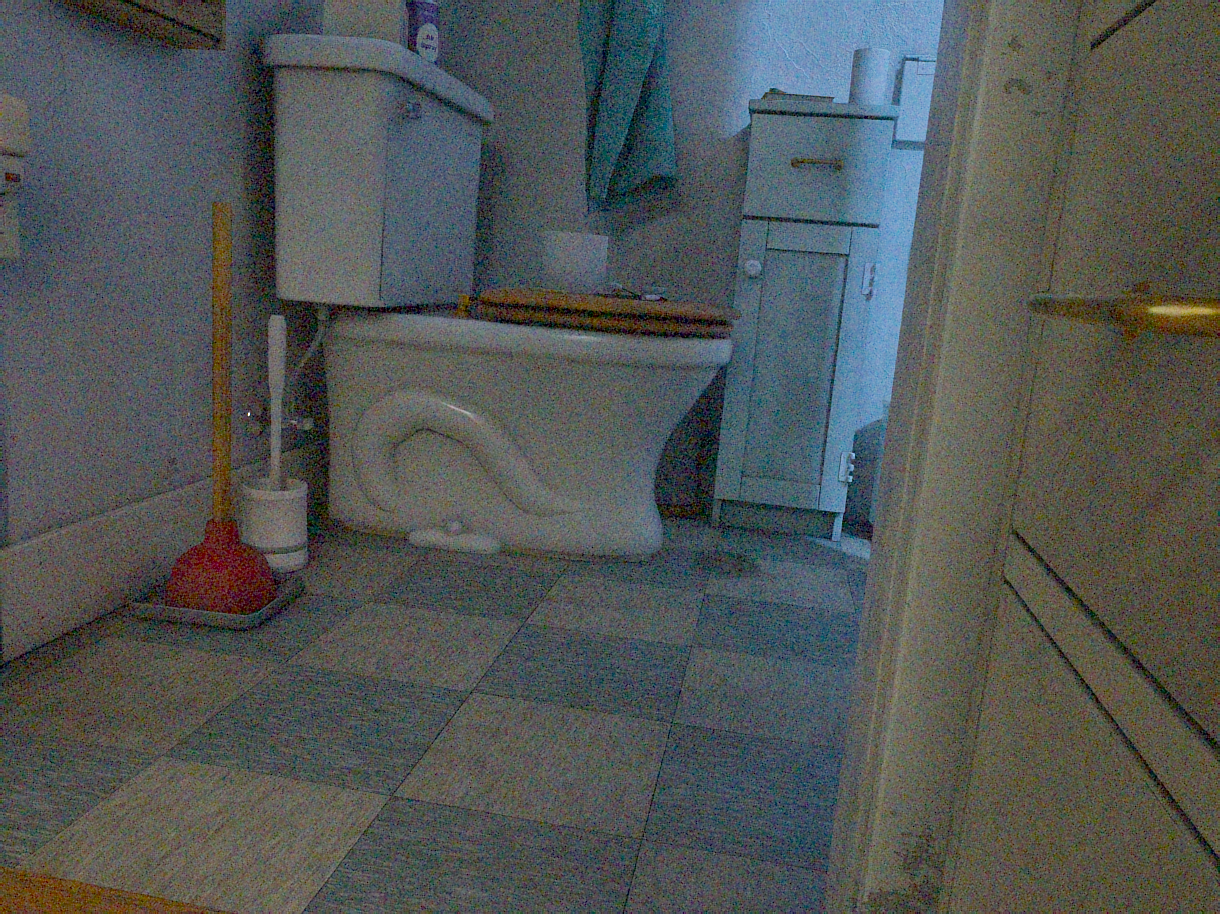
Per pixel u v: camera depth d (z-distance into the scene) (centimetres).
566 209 204.4
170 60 125.0
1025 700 36.8
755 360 181.2
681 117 197.0
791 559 171.5
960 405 43.6
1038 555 38.4
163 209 126.9
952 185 43.9
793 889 77.9
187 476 138.7
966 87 43.1
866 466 201.1
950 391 43.6
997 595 42.7
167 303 129.8
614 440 157.5
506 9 199.4
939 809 47.1
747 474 185.2
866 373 199.2
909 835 47.6
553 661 119.1
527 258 207.7
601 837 82.9
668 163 183.8
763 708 110.5
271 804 84.0
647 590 148.6
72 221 111.0
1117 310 21.4
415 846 79.6
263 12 144.9
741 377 181.6
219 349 121.8
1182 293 26.5
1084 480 32.8
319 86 141.6
